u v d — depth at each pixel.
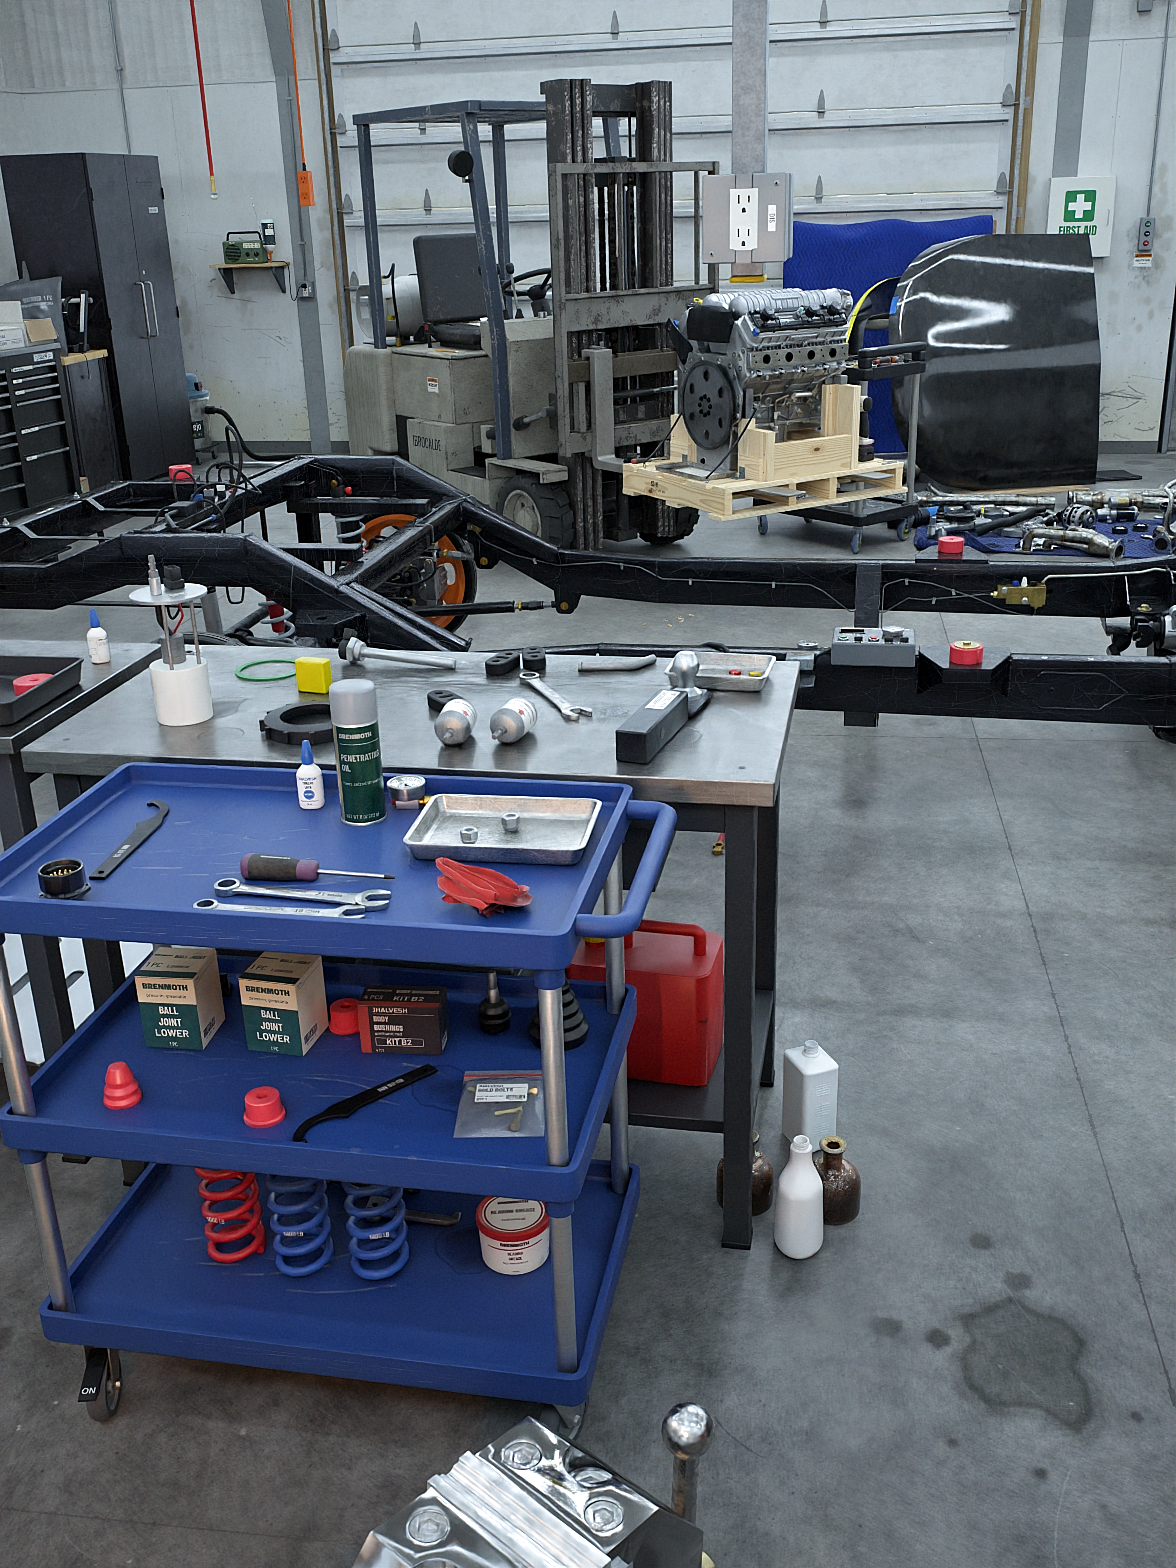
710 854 3.974
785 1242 2.446
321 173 9.929
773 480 5.941
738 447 6.038
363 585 4.359
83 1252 2.221
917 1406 2.153
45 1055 2.684
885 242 9.099
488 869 1.848
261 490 4.953
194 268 10.335
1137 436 9.559
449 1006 2.275
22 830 2.510
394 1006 2.123
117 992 2.285
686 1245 2.498
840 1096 2.895
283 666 2.739
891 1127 2.795
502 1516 1.344
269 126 9.881
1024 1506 1.985
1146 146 8.940
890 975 3.334
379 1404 2.187
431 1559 1.286
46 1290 2.441
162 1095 2.069
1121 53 8.785
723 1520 1.978
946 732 4.807
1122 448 9.599
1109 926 3.522
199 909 1.797
